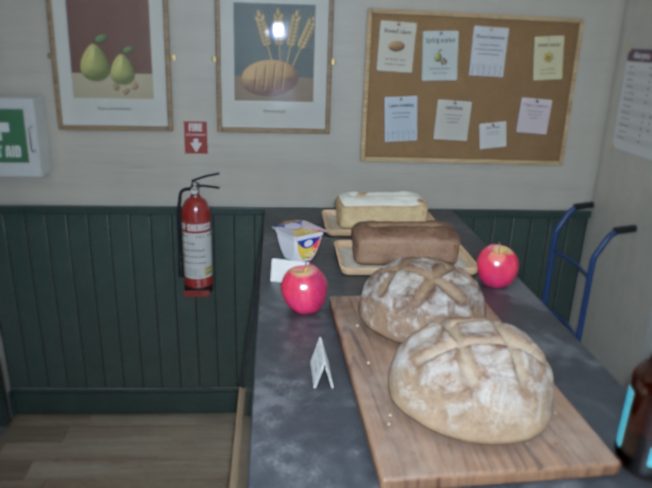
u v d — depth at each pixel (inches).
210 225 102.17
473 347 25.12
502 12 97.68
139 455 105.58
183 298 110.40
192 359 114.75
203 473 101.91
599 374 32.03
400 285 32.50
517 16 97.39
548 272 109.61
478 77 100.51
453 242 45.10
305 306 37.19
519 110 102.92
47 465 101.97
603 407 29.08
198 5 93.83
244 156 102.46
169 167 102.09
